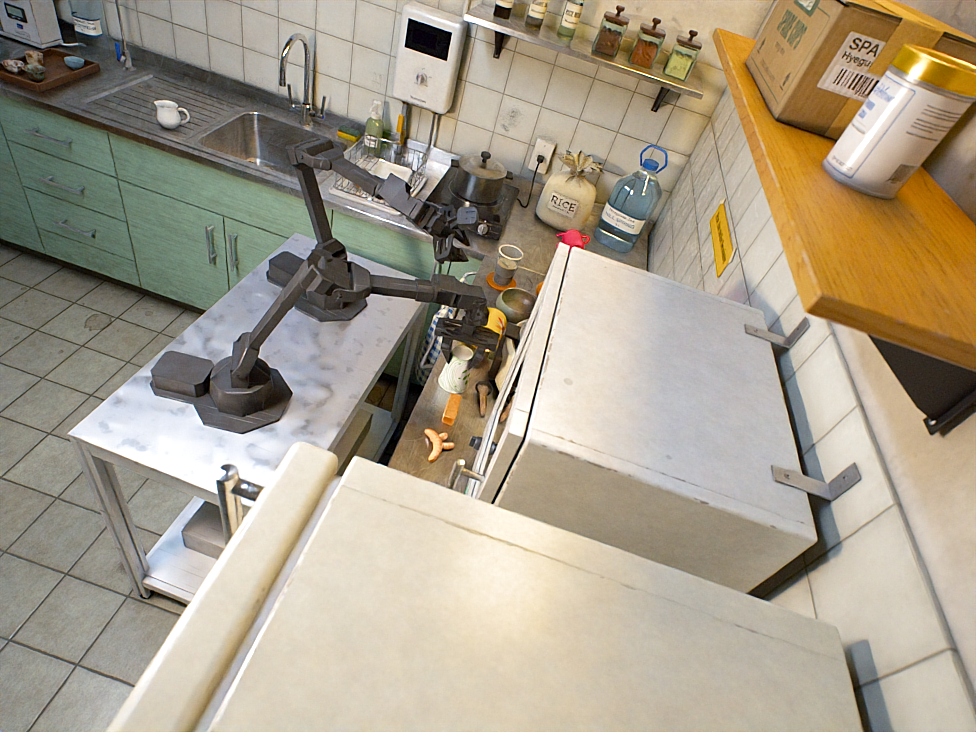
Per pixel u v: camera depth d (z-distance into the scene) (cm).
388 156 226.8
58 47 227.1
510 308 165.3
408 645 45.5
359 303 163.5
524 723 43.4
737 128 162.1
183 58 232.1
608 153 215.8
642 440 68.1
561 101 207.8
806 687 50.8
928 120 54.4
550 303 84.3
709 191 167.6
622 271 95.5
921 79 53.0
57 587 167.0
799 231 48.3
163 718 38.8
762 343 89.7
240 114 222.4
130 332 241.3
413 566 50.3
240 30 219.2
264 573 47.3
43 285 248.6
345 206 193.1
